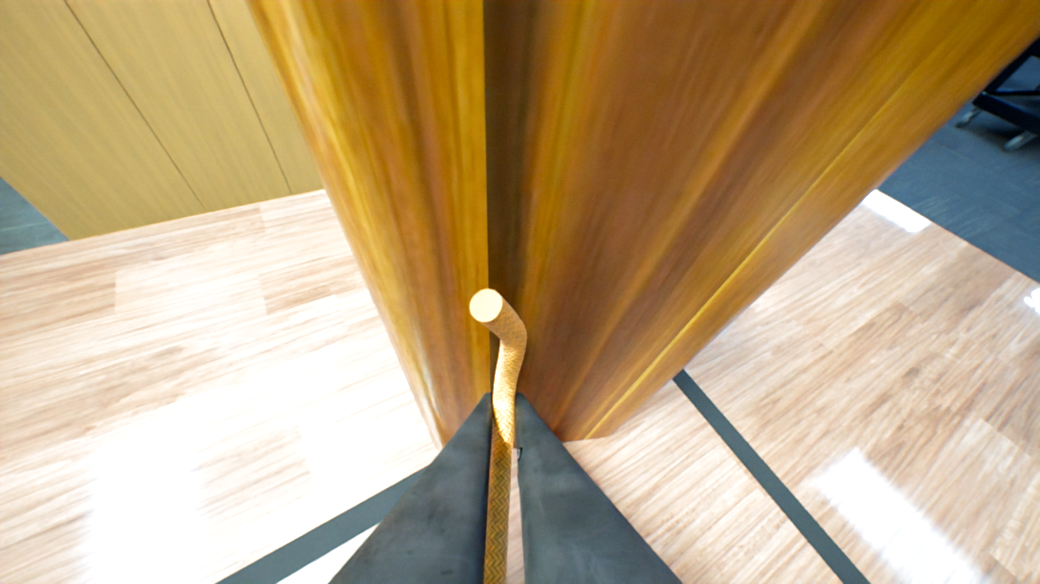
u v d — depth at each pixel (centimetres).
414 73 6.1
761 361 32.8
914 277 42.5
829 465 27.6
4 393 24.3
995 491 27.7
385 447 24.9
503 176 8.0
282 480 23.0
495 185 8.1
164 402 25.1
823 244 44.5
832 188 9.7
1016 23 6.9
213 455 23.5
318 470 23.6
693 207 9.6
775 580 22.7
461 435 12.3
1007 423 31.6
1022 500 27.5
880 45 6.9
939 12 6.6
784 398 30.7
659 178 8.6
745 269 12.2
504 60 6.2
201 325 28.9
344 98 6.3
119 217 58.1
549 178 8.2
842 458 28.0
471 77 6.3
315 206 38.8
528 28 5.9
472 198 8.3
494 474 15.4
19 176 50.3
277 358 27.9
